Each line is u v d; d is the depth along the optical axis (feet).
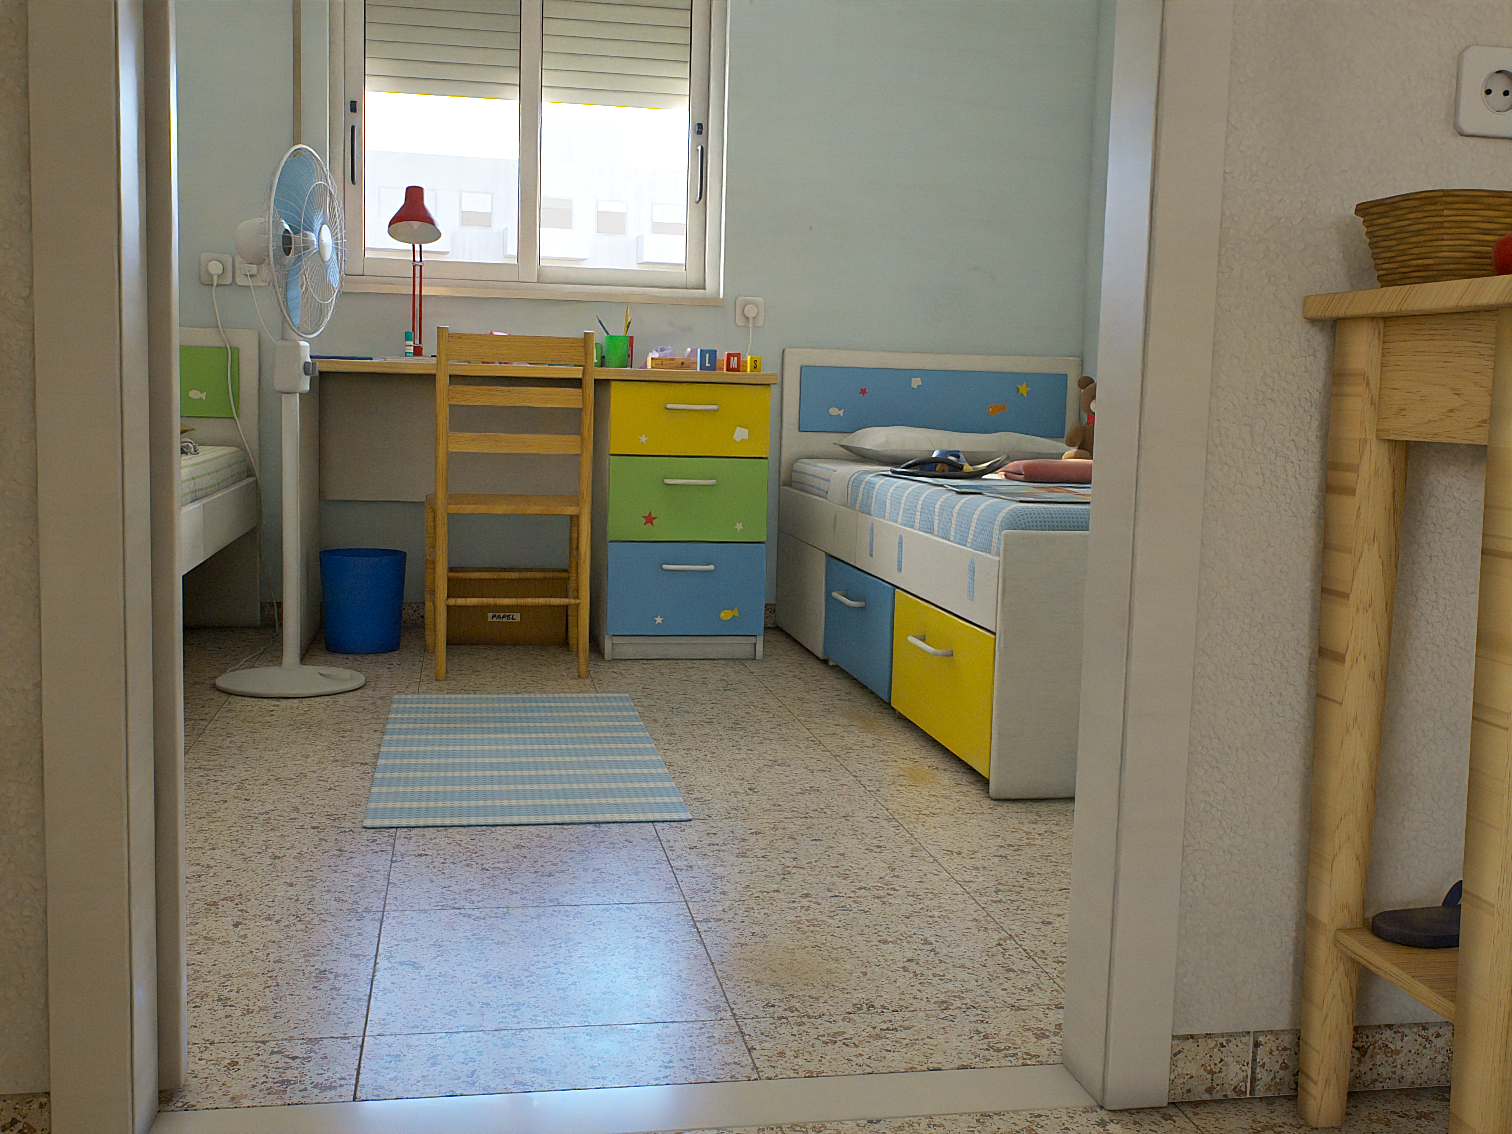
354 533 14.362
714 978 6.086
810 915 6.848
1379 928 4.817
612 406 12.767
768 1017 5.725
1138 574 4.854
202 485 11.599
